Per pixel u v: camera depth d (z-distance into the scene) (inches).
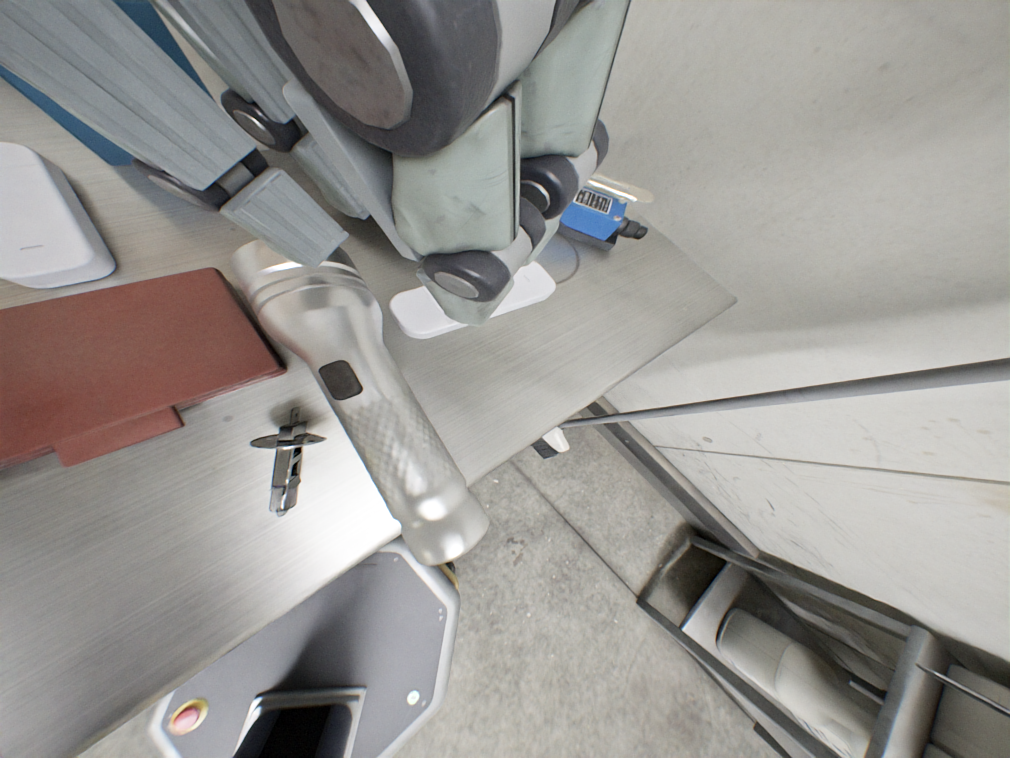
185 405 4.43
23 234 4.58
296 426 4.24
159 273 5.24
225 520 4.19
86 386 3.97
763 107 11.46
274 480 4.08
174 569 3.89
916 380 10.67
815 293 14.10
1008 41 7.70
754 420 21.60
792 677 26.06
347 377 3.95
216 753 18.37
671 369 24.30
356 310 4.35
